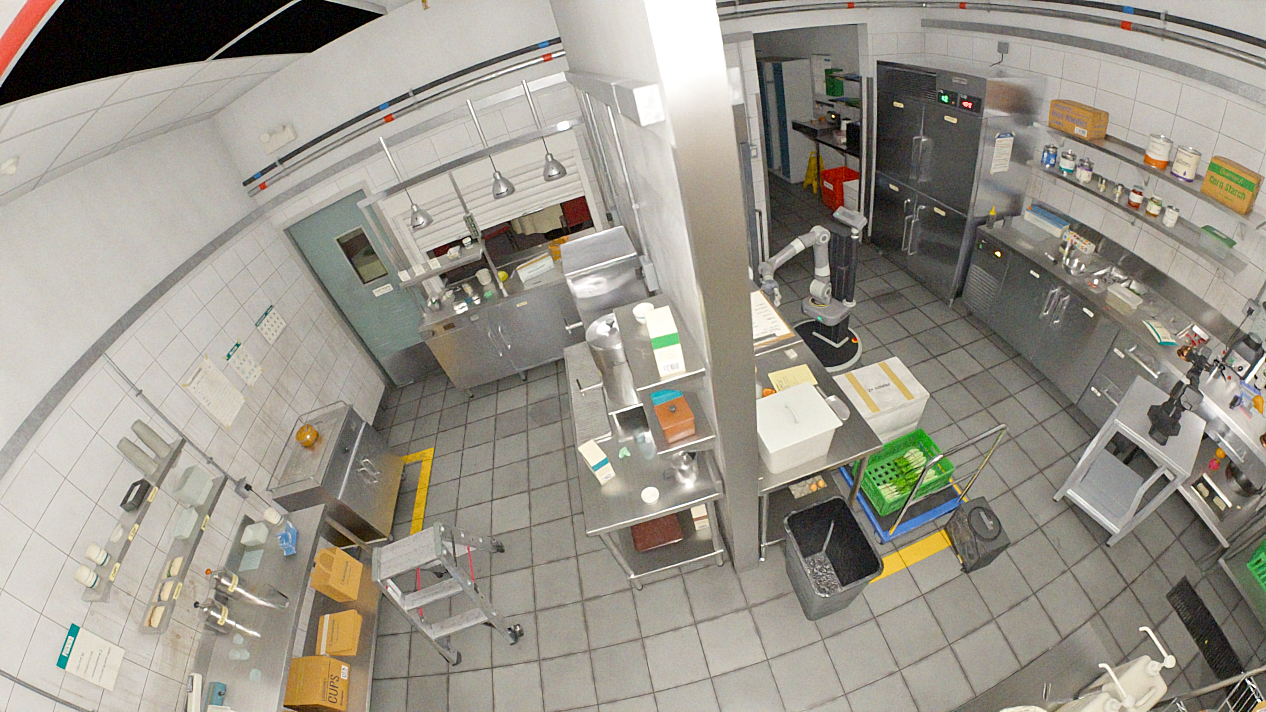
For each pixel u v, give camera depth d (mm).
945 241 2970
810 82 4947
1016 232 2467
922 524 1963
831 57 4318
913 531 2086
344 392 3554
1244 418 950
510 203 3322
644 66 768
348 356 3761
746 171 2307
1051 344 2236
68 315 1152
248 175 2647
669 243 1221
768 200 3784
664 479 1747
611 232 2122
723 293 1006
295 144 2630
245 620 1595
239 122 2369
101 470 1218
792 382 2031
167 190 1866
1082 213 2124
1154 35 1032
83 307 1246
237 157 2527
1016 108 2089
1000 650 1475
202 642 1427
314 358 3242
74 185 1165
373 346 4023
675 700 1793
